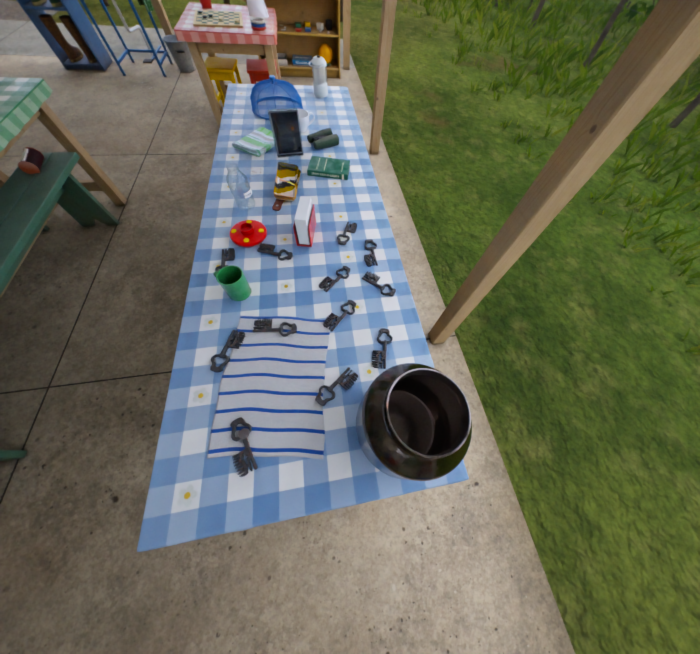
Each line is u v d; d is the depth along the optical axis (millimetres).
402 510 1223
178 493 591
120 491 1175
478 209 2445
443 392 625
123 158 2356
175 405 682
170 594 1028
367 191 1194
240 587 1054
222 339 783
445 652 1010
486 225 2340
